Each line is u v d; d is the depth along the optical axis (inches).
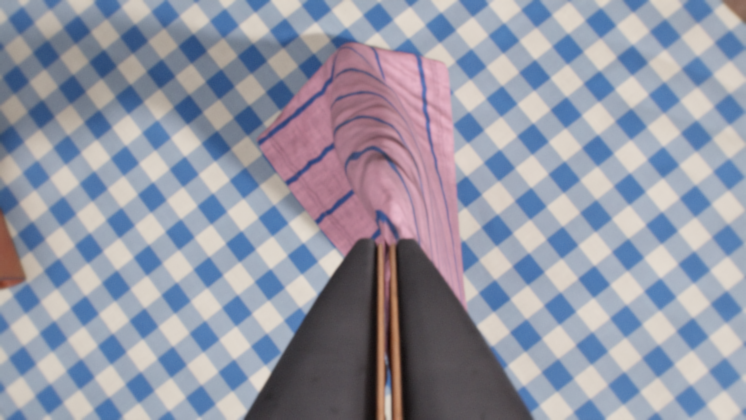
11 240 16.05
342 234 15.84
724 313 15.19
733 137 15.42
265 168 16.12
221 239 16.08
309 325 3.76
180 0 16.53
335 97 11.67
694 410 15.10
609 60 15.72
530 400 15.36
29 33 16.75
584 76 15.74
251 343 15.88
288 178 15.97
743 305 15.17
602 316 15.37
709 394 15.10
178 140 16.31
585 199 15.56
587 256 15.48
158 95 16.41
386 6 16.16
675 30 15.66
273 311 15.89
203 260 16.08
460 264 14.76
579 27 15.82
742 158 15.37
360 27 16.18
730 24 15.58
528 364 15.42
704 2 15.65
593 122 15.66
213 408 15.85
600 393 15.27
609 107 15.65
